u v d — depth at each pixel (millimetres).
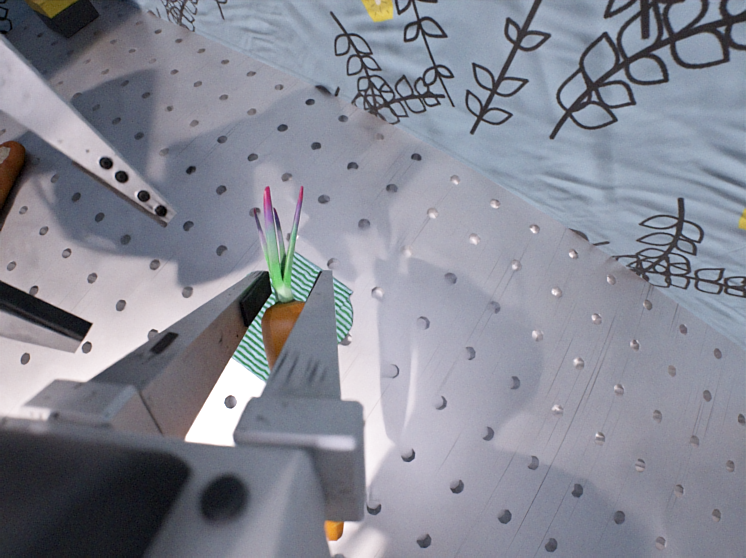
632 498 234
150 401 68
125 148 327
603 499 234
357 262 292
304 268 286
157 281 281
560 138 235
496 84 230
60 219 298
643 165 208
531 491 236
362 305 280
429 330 275
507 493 235
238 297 119
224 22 342
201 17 356
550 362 269
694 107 158
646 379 266
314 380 71
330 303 111
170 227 298
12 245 288
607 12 149
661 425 253
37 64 374
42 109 67
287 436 52
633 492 235
